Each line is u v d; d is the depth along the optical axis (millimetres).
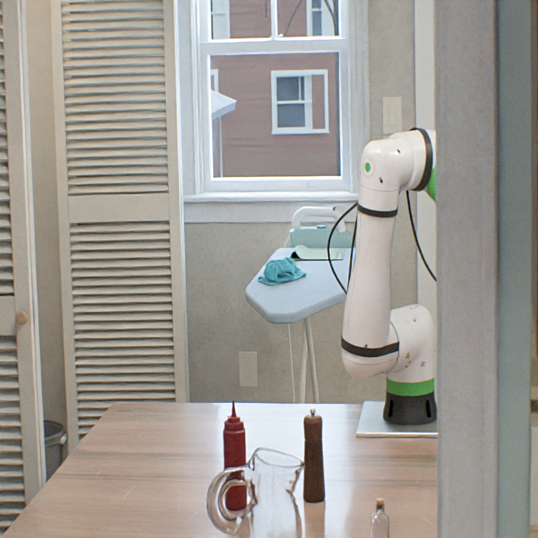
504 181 2005
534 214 1828
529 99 1983
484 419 2036
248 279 6011
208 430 3846
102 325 5753
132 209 5667
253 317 6031
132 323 5749
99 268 5840
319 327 5988
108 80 5609
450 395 2050
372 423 3813
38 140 5979
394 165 3545
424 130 3660
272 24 5945
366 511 3216
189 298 6067
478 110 1980
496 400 2032
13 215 3813
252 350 6052
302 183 5975
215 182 6038
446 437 2059
